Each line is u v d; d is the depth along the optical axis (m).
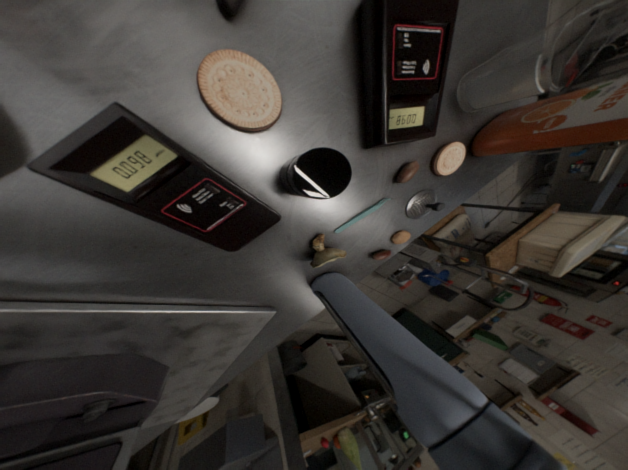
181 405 0.305
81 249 0.146
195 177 0.127
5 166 0.109
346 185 0.157
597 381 1.636
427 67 0.149
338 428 1.188
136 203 0.123
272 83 0.129
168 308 0.198
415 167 0.214
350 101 0.164
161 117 0.123
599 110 0.161
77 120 0.110
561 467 0.074
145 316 0.186
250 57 0.118
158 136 0.108
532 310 2.192
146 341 0.204
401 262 1.480
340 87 0.155
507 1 0.170
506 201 2.246
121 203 0.118
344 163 0.145
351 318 0.192
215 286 0.216
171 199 0.129
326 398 1.615
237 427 0.861
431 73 0.153
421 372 0.131
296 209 0.202
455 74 0.189
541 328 2.050
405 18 0.124
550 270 1.180
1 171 0.109
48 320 0.152
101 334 0.178
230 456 0.756
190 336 0.226
